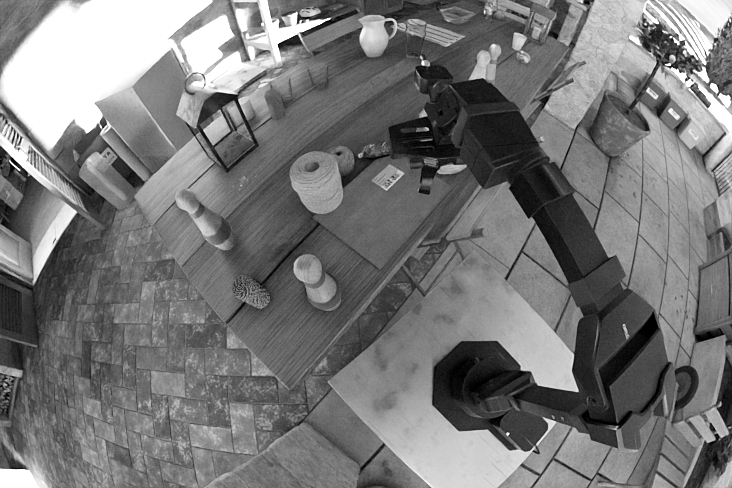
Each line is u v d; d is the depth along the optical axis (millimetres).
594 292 167
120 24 983
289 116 814
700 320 1129
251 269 616
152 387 1157
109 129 1180
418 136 349
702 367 908
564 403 246
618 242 1465
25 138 762
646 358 140
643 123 1448
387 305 1348
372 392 544
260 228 656
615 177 1692
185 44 1646
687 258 1406
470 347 567
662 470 545
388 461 1063
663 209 1592
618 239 1474
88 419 1008
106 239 1528
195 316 1325
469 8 1308
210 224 530
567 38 2613
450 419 510
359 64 935
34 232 1625
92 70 1057
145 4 1028
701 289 1246
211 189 709
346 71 914
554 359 554
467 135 215
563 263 191
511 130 208
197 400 1153
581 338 171
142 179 1700
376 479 1027
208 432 1089
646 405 128
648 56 1856
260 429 1115
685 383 851
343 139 763
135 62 1072
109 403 1083
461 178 706
